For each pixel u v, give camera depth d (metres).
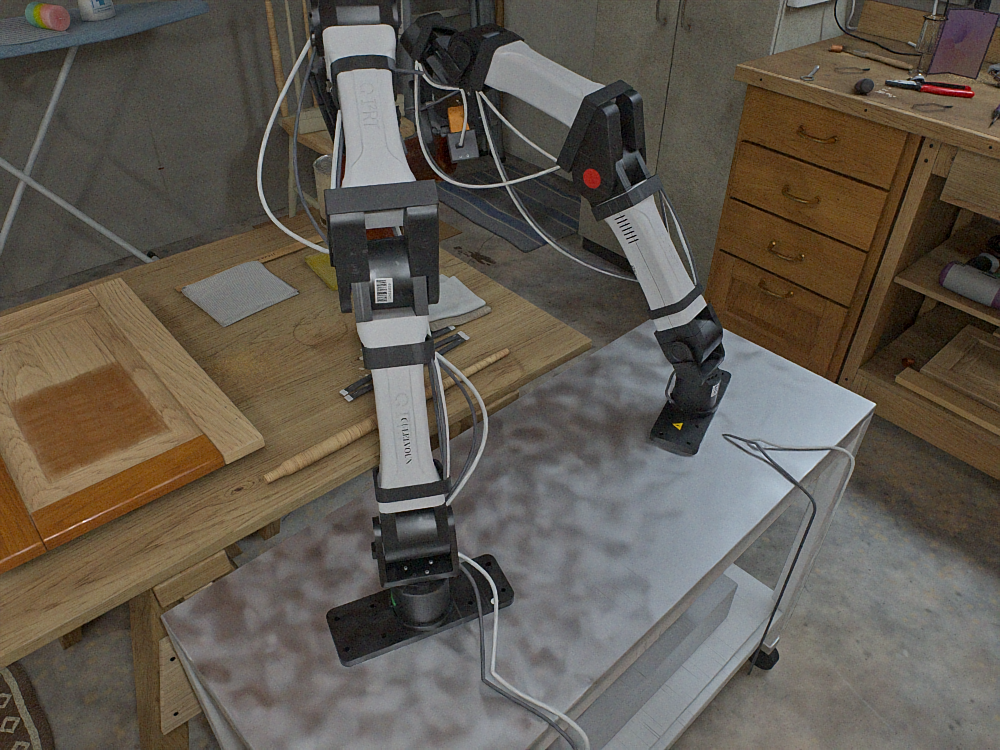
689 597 0.877
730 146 2.264
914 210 1.748
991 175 1.584
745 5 2.048
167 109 2.703
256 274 1.353
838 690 1.513
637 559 0.893
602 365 1.196
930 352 2.094
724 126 2.252
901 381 1.968
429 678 0.767
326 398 1.099
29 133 2.441
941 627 1.634
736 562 1.769
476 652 0.792
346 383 1.127
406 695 0.752
